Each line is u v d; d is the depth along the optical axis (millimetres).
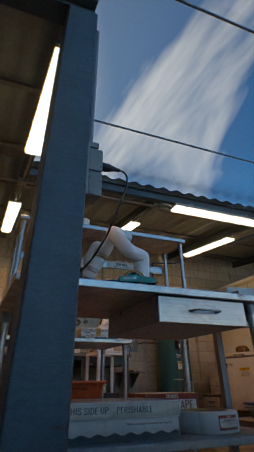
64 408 745
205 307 1549
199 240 6109
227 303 1608
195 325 1529
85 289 1399
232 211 4600
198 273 7140
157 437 1253
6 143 3302
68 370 787
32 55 2309
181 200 4336
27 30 2154
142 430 1246
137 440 1223
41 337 802
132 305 1698
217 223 5416
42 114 2508
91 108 1380
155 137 3171
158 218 5252
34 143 2881
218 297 1572
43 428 711
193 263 7227
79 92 1310
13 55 2349
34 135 2770
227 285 6566
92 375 5313
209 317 1530
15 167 3891
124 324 1748
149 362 5763
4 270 5635
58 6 1636
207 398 5321
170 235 6029
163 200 4172
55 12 1662
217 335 2183
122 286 1414
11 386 728
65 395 758
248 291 2008
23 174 3631
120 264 2272
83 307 1731
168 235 6059
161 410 1302
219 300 1613
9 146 3342
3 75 2499
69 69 1360
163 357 5437
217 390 5655
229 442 1280
